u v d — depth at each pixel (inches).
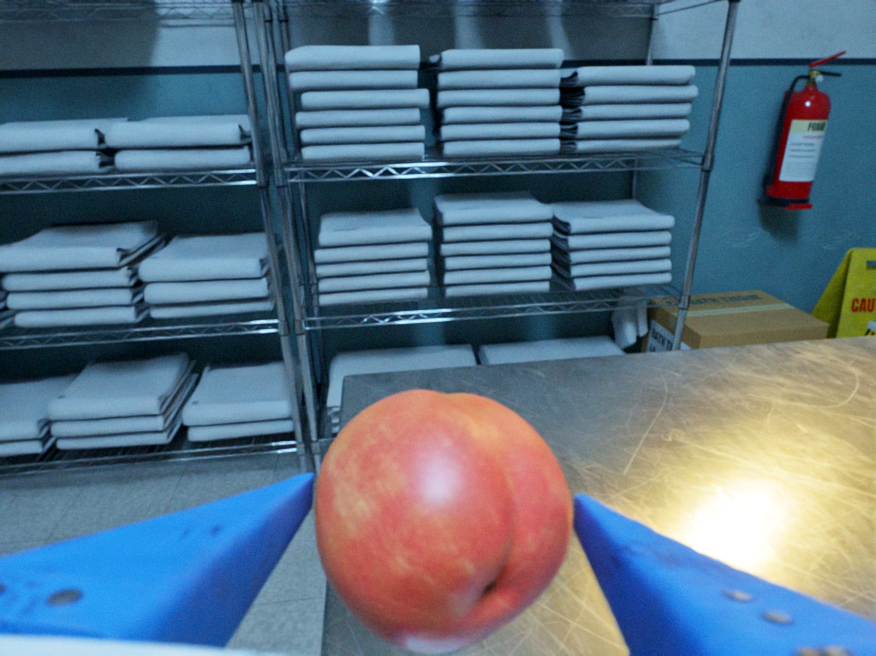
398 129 57.97
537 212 63.38
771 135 79.22
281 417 68.79
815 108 71.73
